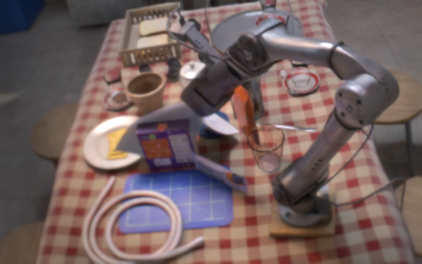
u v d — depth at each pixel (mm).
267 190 1054
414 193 1360
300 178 879
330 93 1327
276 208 989
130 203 1008
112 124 1240
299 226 940
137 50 1472
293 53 720
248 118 1098
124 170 1117
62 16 3426
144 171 1114
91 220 980
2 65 2882
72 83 2675
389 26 3019
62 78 2724
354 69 666
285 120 1255
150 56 1530
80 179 1081
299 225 938
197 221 980
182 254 908
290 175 890
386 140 2170
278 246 922
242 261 891
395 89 652
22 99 2554
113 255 901
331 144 750
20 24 3230
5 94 2601
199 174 1099
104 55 1561
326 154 779
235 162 1134
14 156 2145
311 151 810
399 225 962
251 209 1009
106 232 940
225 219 983
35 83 2689
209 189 1058
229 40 1601
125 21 1624
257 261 890
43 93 2599
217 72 893
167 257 882
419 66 2640
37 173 2049
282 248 917
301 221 941
